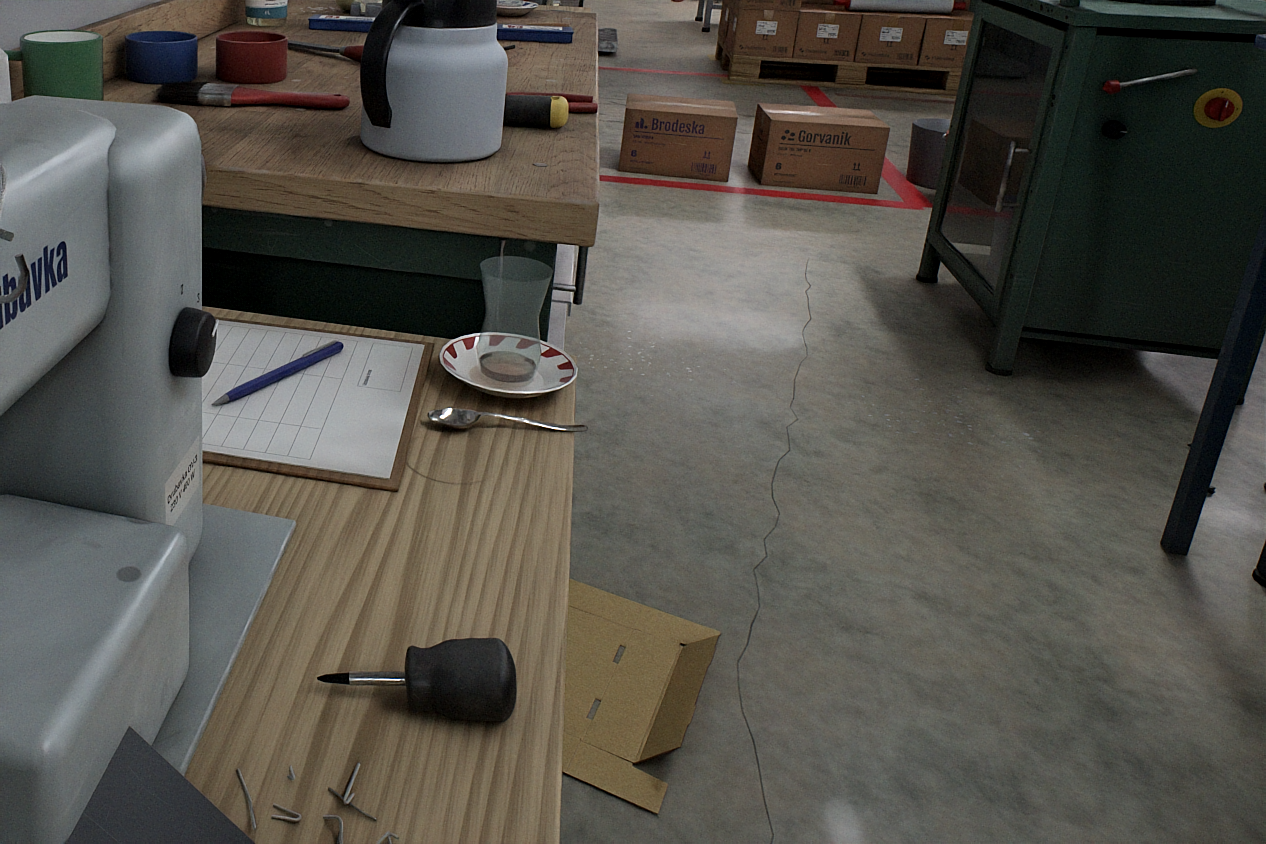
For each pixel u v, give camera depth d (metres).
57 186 0.426
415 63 0.965
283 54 1.333
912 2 5.746
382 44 0.932
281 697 0.525
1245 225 2.374
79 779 0.399
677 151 4.136
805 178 4.032
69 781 0.390
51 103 0.537
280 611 0.585
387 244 0.964
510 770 0.485
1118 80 2.363
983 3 2.882
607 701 1.564
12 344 0.400
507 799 0.470
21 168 0.409
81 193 0.444
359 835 0.452
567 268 1.740
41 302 0.419
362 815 0.461
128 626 0.441
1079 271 2.494
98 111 0.522
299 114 1.171
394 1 0.958
